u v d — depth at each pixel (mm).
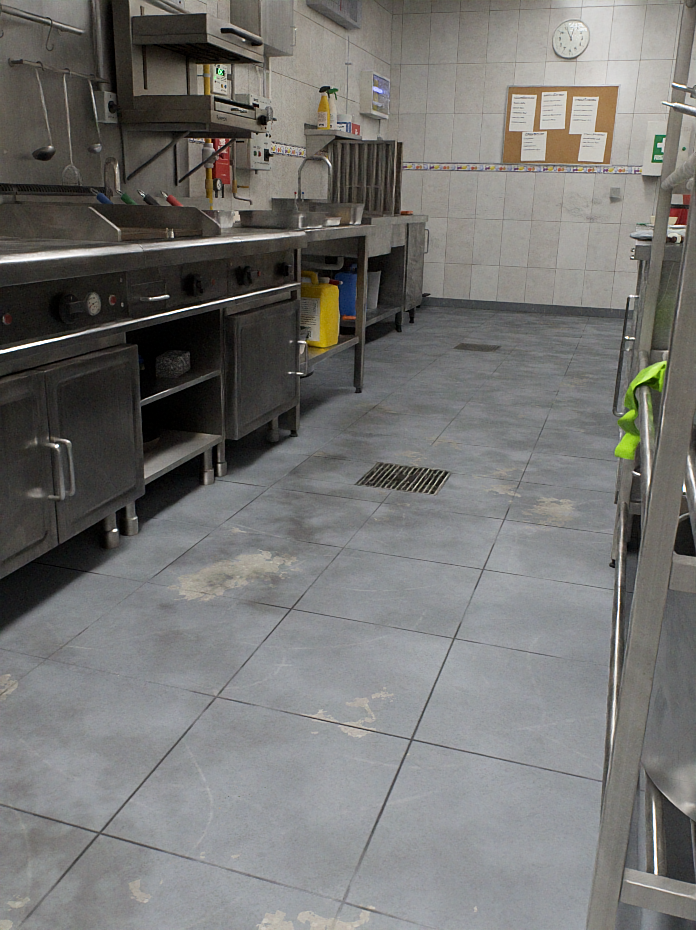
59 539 2035
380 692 1742
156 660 1838
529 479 3108
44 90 3294
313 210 4051
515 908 1219
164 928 1169
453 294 7978
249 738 1583
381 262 6386
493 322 7118
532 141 7373
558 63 7150
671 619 1122
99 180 3698
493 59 7299
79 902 1208
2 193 2876
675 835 1369
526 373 5035
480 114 7457
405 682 1781
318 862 1293
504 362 5358
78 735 1578
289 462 3228
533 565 2373
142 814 1382
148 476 2497
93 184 3661
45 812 1381
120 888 1234
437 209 7803
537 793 1457
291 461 3241
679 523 1231
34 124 3263
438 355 5535
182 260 2381
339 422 3822
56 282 1952
